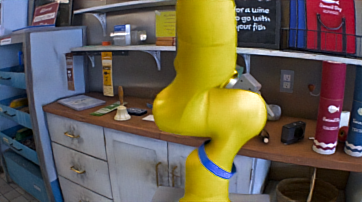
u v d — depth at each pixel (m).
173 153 1.158
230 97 0.561
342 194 1.193
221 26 0.431
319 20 1.042
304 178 1.236
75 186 1.600
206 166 0.584
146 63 1.668
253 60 1.359
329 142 0.858
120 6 1.454
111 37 1.756
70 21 1.792
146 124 1.232
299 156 0.879
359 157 0.815
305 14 1.078
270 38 1.195
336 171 1.243
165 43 1.351
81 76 1.879
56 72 1.664
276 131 1.124
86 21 1.838
